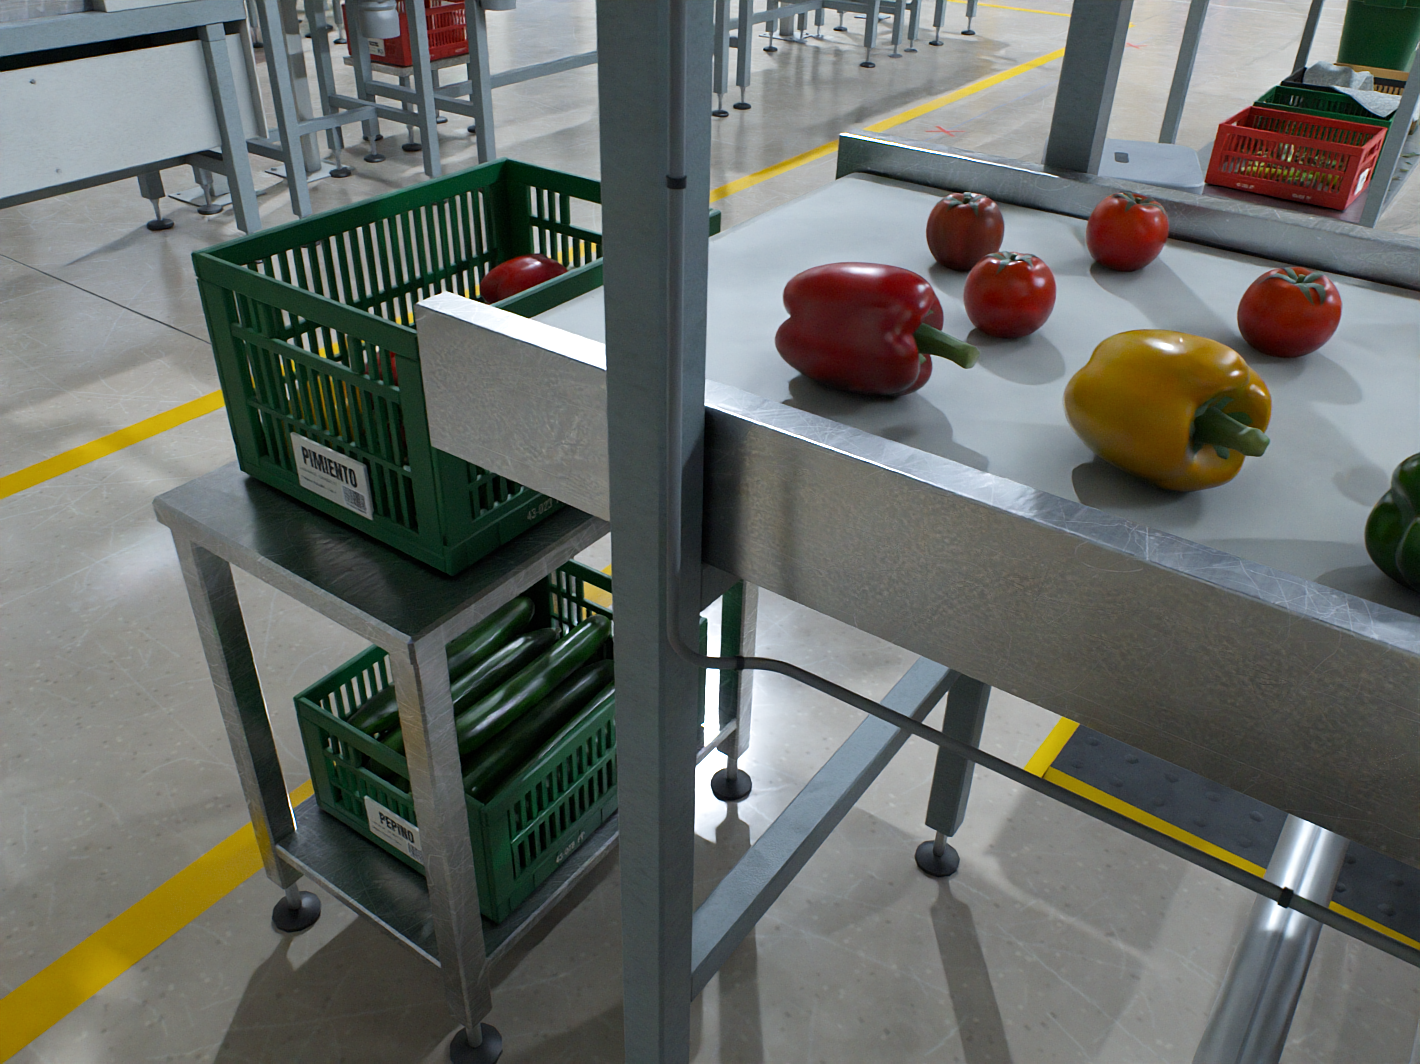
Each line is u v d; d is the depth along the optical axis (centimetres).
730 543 66.3
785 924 146.2
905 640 61.8
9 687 179.9
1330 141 351.9
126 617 195.1
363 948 141.8
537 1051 131.0
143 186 348.9
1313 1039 134.5
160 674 183.2
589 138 453.3
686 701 72.4
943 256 88.4
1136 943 145.0
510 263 122.7
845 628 197.1
